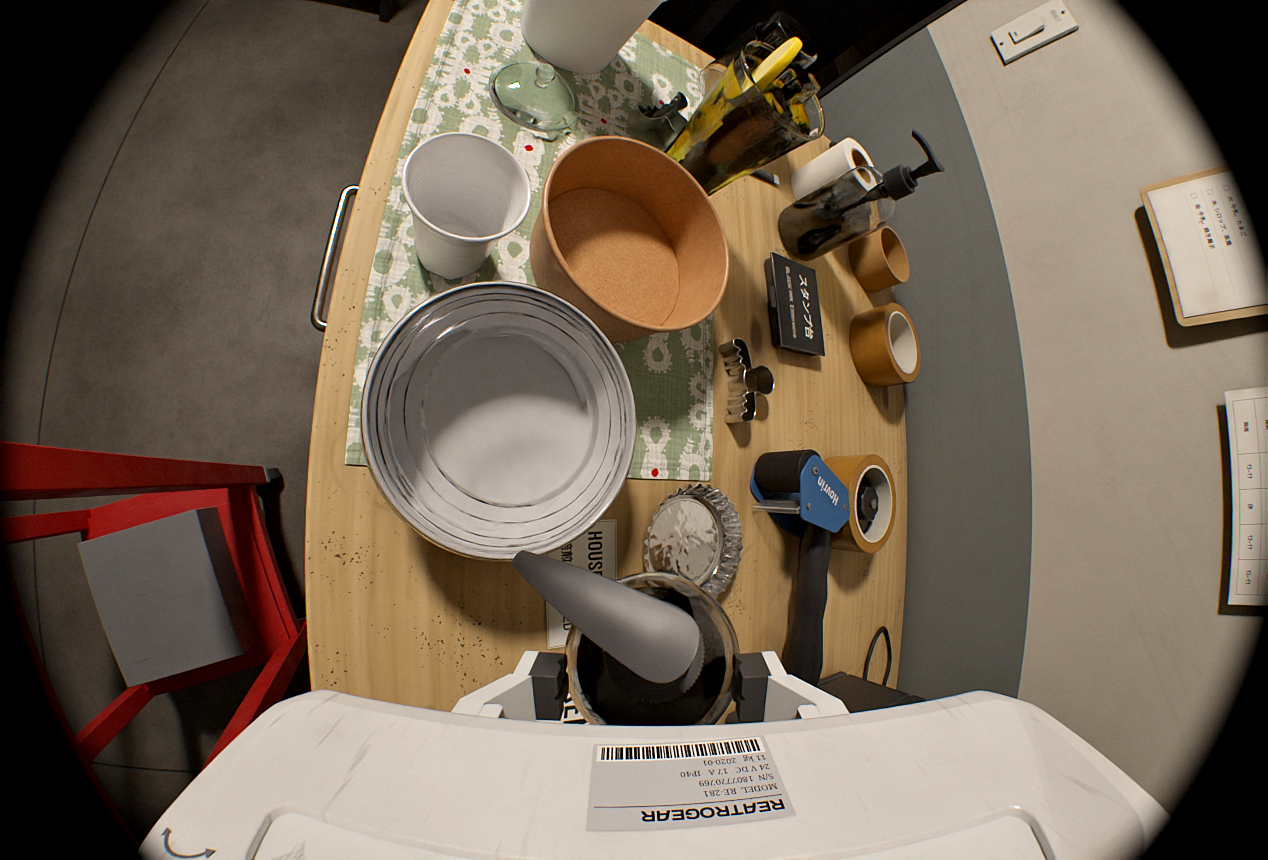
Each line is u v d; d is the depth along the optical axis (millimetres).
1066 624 357
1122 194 307
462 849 54
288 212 855
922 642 510
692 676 112
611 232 319
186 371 725
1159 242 270
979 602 452
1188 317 253
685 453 350
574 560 293
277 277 845
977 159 462
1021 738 67
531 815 63
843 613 457
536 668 127
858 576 477
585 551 298
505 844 56
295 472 855
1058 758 57
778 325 406
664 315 340
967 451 489
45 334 514
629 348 329
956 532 492
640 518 325
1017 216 424
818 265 481
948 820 54
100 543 424
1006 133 420
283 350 852
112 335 620
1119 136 295
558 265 249
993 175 445
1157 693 253
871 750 75
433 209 243
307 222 882
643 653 86
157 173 657
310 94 865
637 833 60
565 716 278
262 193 816
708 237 321
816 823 59
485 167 220
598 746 82
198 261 736
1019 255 427
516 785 70
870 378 498
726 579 347
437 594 244
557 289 270
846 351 494
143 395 666
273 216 834
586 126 323
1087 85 312
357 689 212
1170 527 275
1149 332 300
